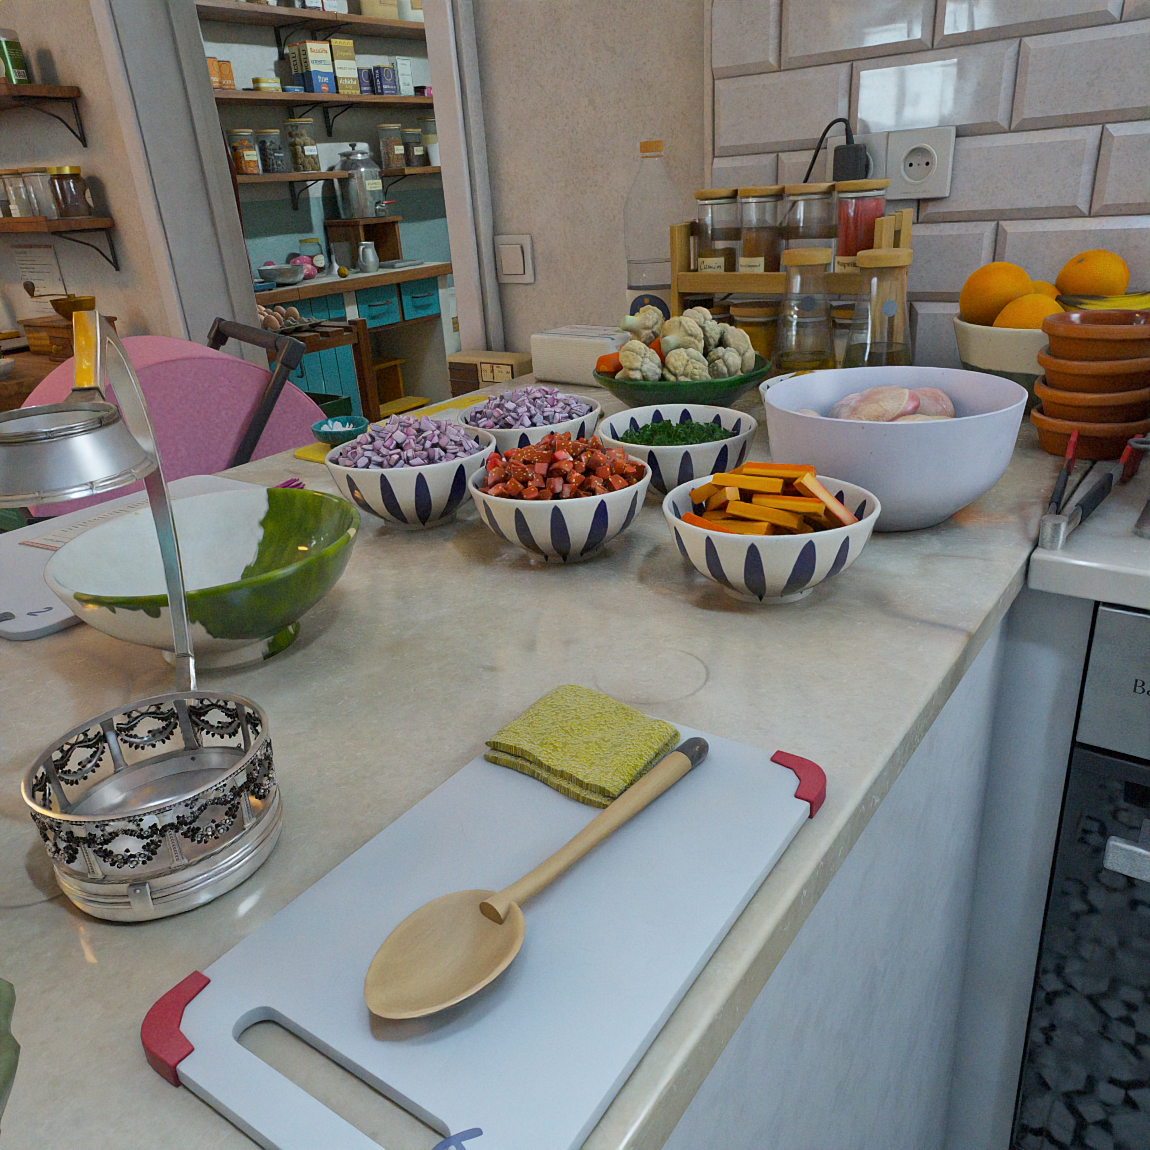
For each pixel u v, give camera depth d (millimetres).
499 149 1636
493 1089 314
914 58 1193
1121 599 685
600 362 1107
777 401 830
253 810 476
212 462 1582
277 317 2707
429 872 413
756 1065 435
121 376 444
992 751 809
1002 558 707
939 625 615
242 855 419
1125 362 853
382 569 767
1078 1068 848
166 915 408
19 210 2353
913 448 692
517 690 572
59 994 378
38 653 665
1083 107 1107
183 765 486
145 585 670
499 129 1622
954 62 1166
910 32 1182
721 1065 396
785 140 1314
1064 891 793
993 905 863
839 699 539
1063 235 1163
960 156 1197
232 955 377
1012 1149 997
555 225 1624
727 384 1037
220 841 455
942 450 693
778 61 1290
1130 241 1126
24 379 2142
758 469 658
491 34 1566
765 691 552
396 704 566
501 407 944
